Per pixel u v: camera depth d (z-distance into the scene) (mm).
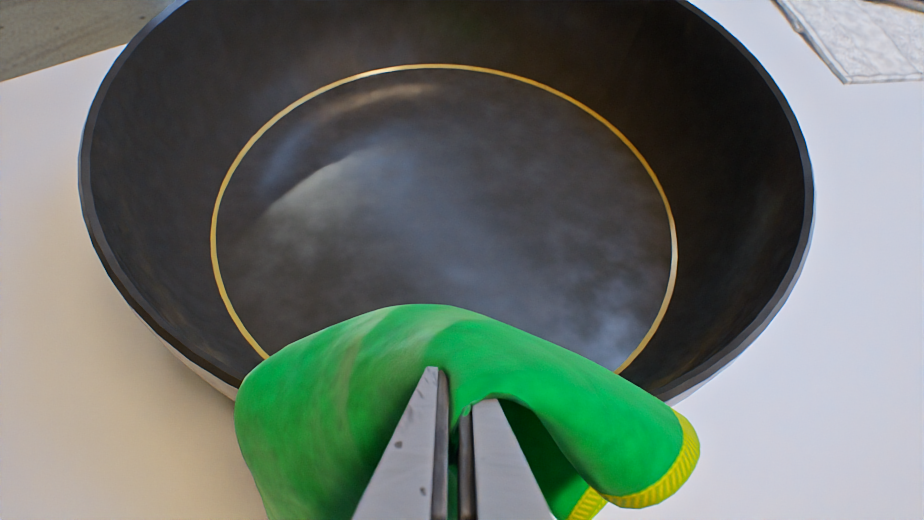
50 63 1783
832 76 424
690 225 308
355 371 124
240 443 161
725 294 253
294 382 148
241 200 313
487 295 284
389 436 110
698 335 245
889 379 273
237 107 334
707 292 268
